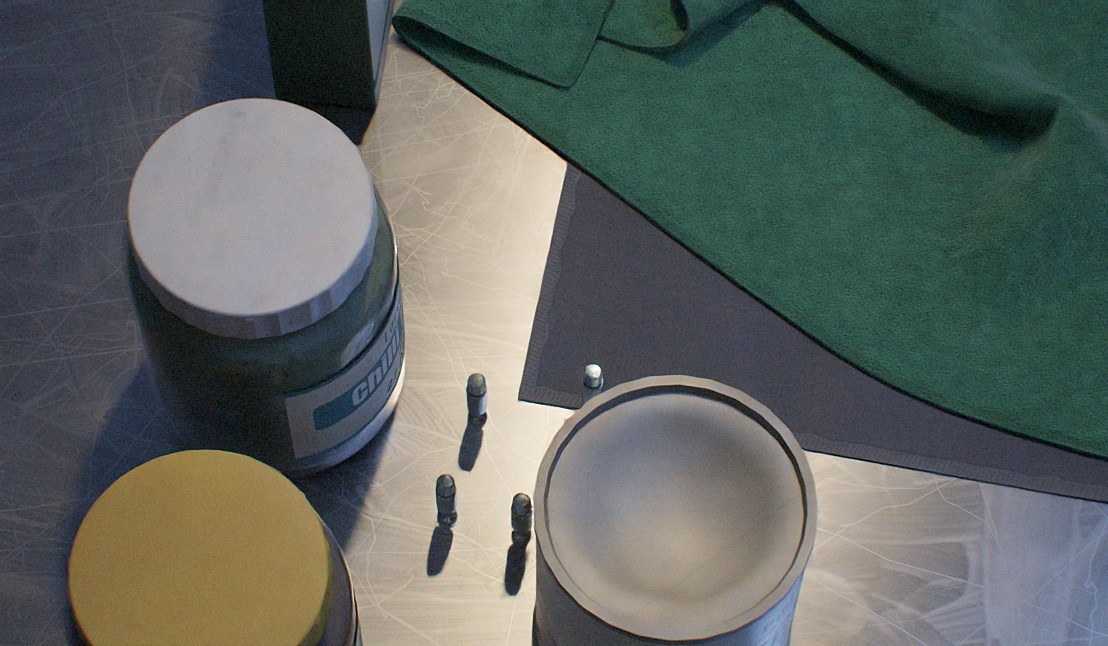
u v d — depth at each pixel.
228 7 1.073
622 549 0.879
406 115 1.054
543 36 1.059
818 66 1.059
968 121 1.050
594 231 1.034
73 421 1.004
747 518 0.883
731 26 1.066
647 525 0.882
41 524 0.988
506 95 1.055
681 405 0.897
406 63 1.063
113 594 0.853
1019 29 1.065
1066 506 0.991
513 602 0.977
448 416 1.005
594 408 0.893
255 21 1.070
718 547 0.879
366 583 0.979
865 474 0.996
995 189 1.032
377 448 1.000
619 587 0.872
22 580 0.980
